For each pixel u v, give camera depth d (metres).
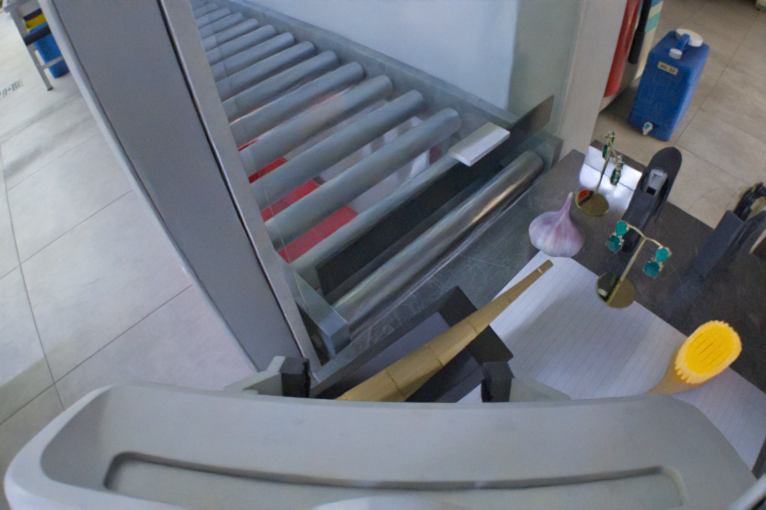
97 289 1.253
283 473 0.097
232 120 0.700
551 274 0.439
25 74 2.640
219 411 0.121
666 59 1.335
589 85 0.570
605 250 0.453
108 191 1.573
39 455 0.081
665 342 0.373
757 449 0.288
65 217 1.497
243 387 0.151
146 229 1.413
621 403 0.123
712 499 0.077
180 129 0.204
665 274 0.425
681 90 1.353
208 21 0.974
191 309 1.186
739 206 0.350
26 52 3.016
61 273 1.308
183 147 0.211
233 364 1.067
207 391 0.133
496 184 0.527
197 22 0.961
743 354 0.351
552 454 0.103
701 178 1.384
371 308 0.435
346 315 0.424
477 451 0.106
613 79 0.683
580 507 0.086
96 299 1.227
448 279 0.446
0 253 1.399
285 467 0.100
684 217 0.475
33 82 2.493
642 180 0.384
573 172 0.539
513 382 0.161
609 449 0.102
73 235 1.426
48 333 1.150
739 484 0.079
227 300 0.293
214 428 0.113
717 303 0.393
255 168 0.605
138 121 0.186
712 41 2.171
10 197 1.630
